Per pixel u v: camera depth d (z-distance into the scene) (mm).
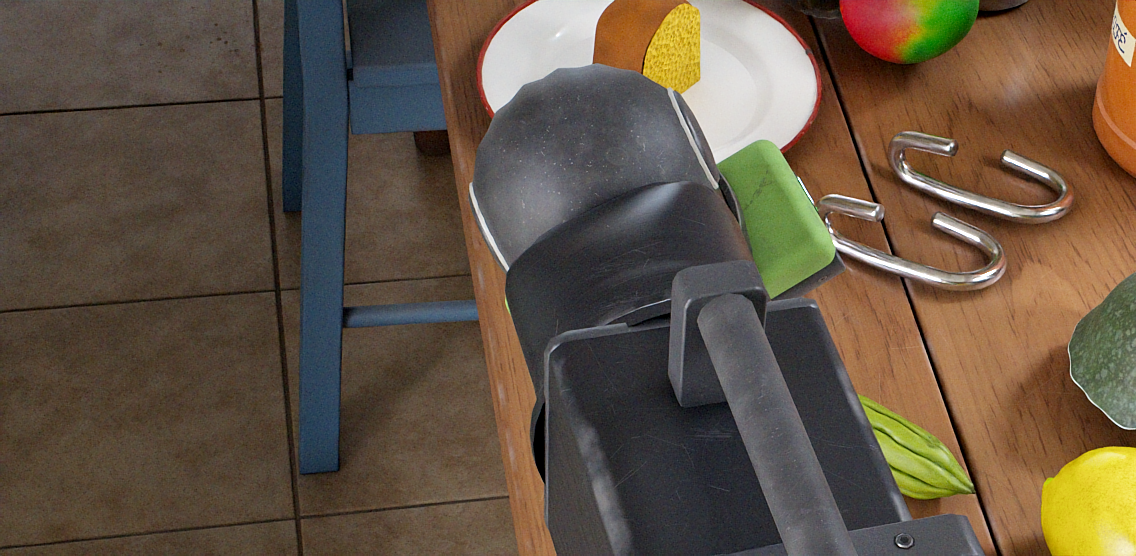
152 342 2227
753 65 1367
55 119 2430
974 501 1158
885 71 1391
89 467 2108
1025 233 1305
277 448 2156
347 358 2247
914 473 1131
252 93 2502
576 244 676
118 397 2172
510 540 2118
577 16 1369
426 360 2260
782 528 555
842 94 1371
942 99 1380
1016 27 1440
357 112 1882
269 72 2530
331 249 1968
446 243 2380
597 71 721
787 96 1342
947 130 1360
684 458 610
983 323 1249
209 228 2347
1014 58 1418
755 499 603
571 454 625
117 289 2269
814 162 1323
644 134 711
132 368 2200
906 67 1397
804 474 560
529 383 1172
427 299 2319
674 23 1301
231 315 2266
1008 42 1428
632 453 608
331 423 2102
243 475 2127
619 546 589
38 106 2441
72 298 2253
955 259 1282
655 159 711
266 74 2527
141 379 2192
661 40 1297
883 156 1335
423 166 2457
